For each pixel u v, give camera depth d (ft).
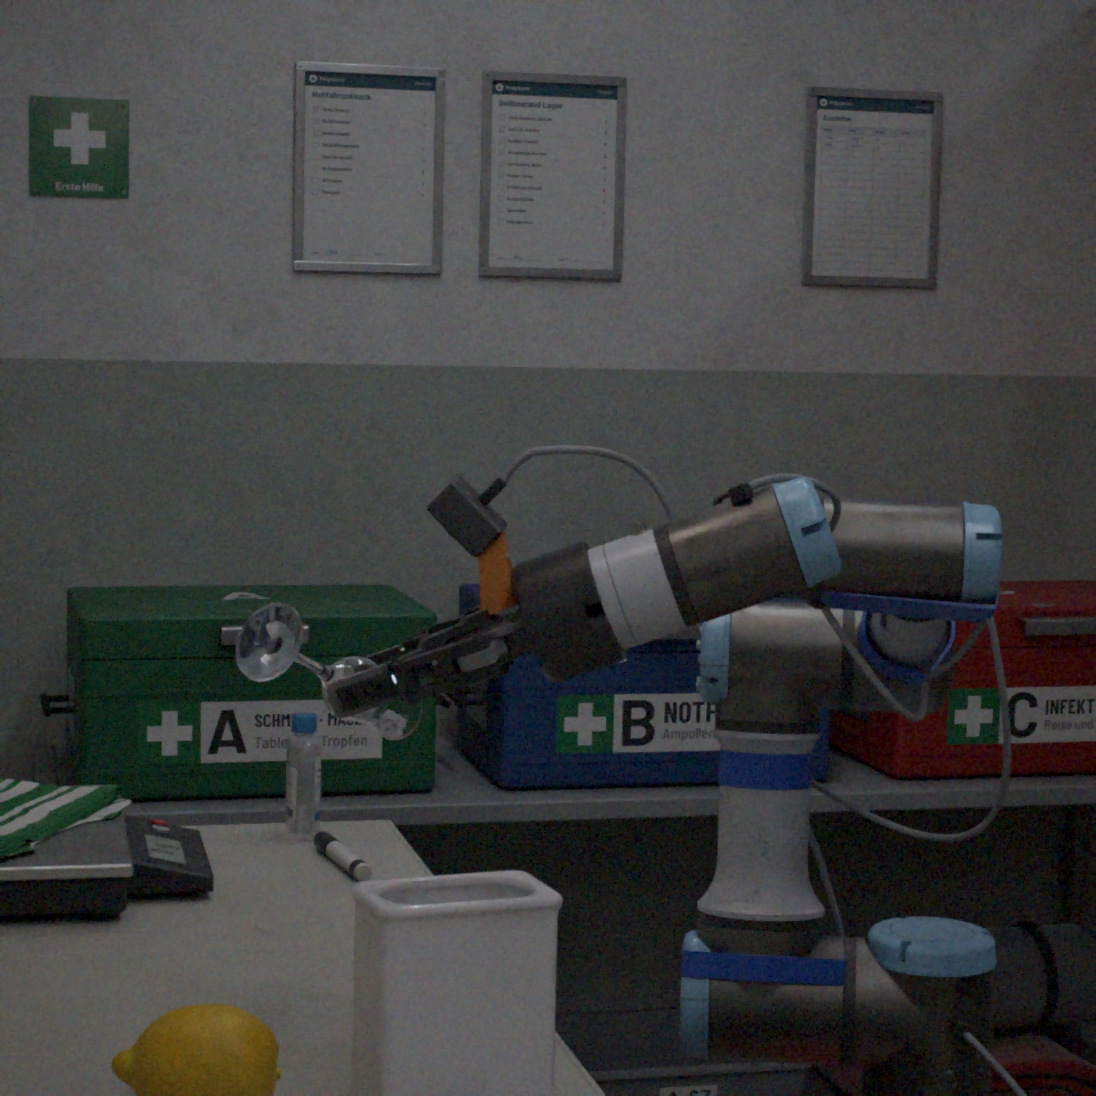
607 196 12.198
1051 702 11.397
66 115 11.494
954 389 12.797
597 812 10.667
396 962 4.500
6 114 11.439
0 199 11.474
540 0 12.020
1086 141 12.834
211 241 11.742
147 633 10.291
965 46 12.606
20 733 11.766
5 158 11.460
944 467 12.830
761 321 12.488
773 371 12.533
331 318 11.929
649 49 12.185
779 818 5.232
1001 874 13.170
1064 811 13.224
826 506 4.618
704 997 5.196
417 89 11.899
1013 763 11.381
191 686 10.366
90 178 11.553
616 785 10.919
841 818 12.898
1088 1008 12.113
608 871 12.601
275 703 10.470
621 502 12.403
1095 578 13.118
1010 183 12.751
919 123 12.573
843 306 12.591
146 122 11.605
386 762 10.629
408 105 11.897
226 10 11.643
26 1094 4.763
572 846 12.536
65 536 11.719
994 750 11.344
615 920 12.639
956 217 12.695
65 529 11.715
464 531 4.370
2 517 11.634
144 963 5.739
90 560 11.761
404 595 11.276
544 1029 4.631
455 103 11.968
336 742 10.562
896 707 4.735
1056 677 11.387
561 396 12.264
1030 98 12.728
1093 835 13.284
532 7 12.013
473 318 12.107
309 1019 5.313
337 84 11.799
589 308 12.251
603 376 12.308
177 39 11.600
